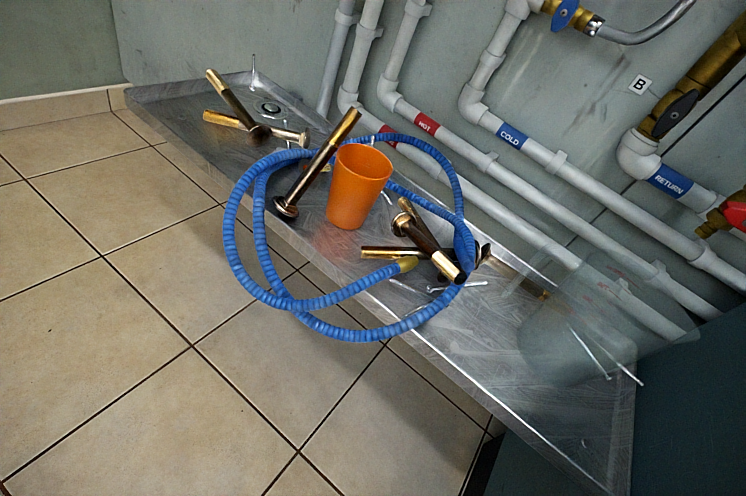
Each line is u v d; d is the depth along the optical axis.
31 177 0.860
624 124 0.455
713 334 0.417
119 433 0.597
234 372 0.722
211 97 0.604
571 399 0.437
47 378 0.613
